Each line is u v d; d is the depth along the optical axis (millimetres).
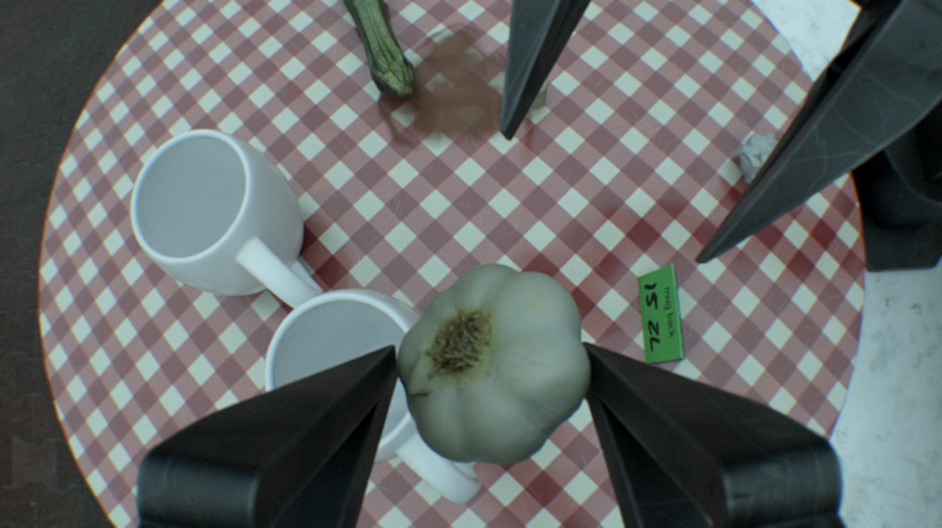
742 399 90
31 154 1658
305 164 417
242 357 382
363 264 395
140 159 429
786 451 69
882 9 104
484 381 119
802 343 363
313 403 97
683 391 98
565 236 393
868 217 451
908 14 88
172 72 450
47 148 1658
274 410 92
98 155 433
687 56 426
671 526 98
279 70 441
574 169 405
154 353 386
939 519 383
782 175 108
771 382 358
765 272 378
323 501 105
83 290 402
